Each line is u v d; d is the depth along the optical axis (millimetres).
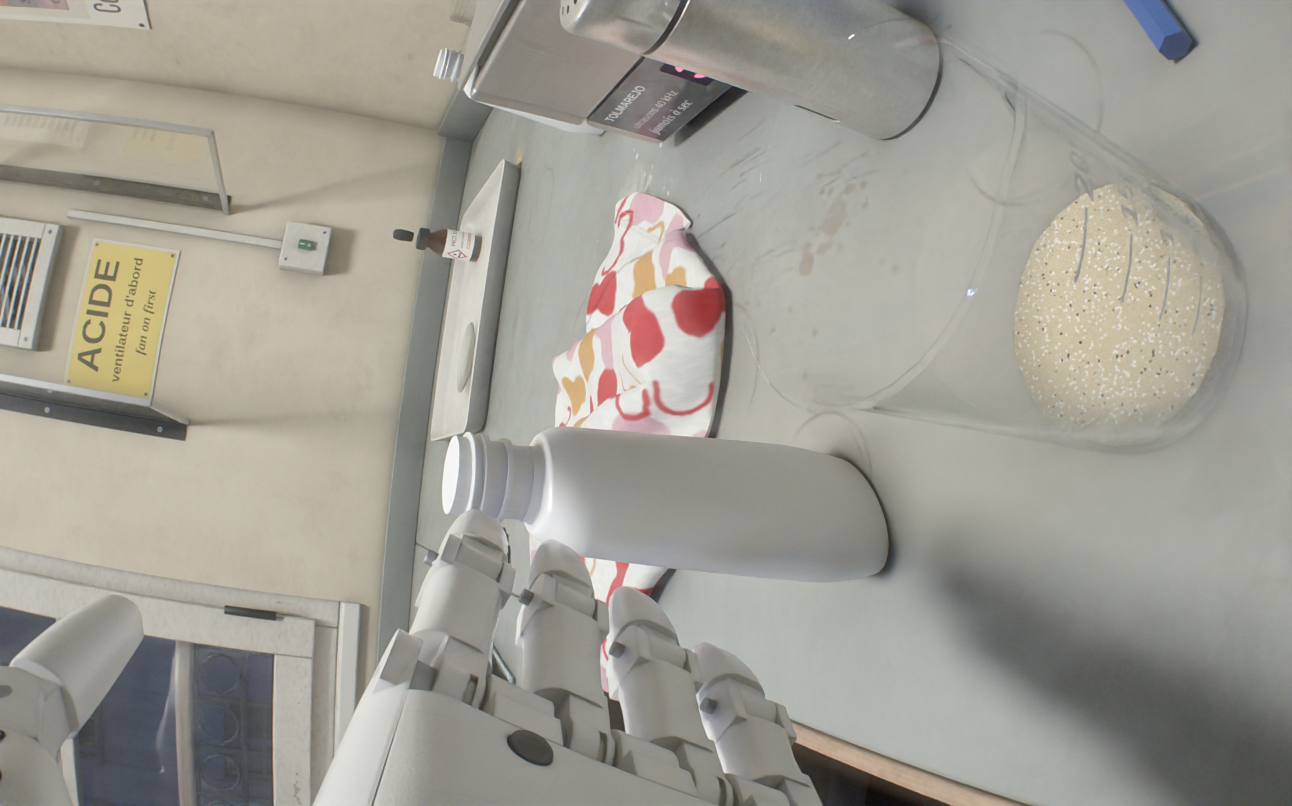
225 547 1010
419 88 1064
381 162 1162
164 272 1005
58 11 766
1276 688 117
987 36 227
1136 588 159
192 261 1027
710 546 216
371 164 1155
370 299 1138
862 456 265
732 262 370
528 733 87
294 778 1022
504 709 92
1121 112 177
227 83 1030
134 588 978
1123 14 174
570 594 150
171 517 980
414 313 1148
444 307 1166
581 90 388
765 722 138
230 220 1056
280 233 1087
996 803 181
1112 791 149
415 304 1151
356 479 1103
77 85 951
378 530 1108
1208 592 140
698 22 218
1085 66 188
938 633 217
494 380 781
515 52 354
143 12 809
